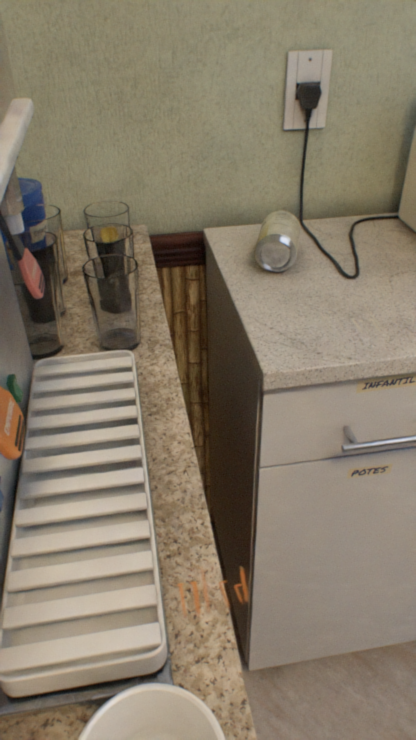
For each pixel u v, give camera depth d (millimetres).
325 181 1058
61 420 509
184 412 596
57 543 402
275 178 1039
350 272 890
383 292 836
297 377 693
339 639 1142
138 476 453
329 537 929
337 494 866
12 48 853
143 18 858
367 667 1259
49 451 514
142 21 860
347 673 1249
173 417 589
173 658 387
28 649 341
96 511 425
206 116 956
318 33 910
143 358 676
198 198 1037
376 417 781
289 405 740
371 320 772
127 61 888
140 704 316
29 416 521
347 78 957
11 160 334
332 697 1210
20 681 332
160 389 627
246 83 936
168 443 557
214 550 457
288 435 773
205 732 307
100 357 604
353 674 1247
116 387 589
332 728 1161
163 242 1054
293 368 688
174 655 388
